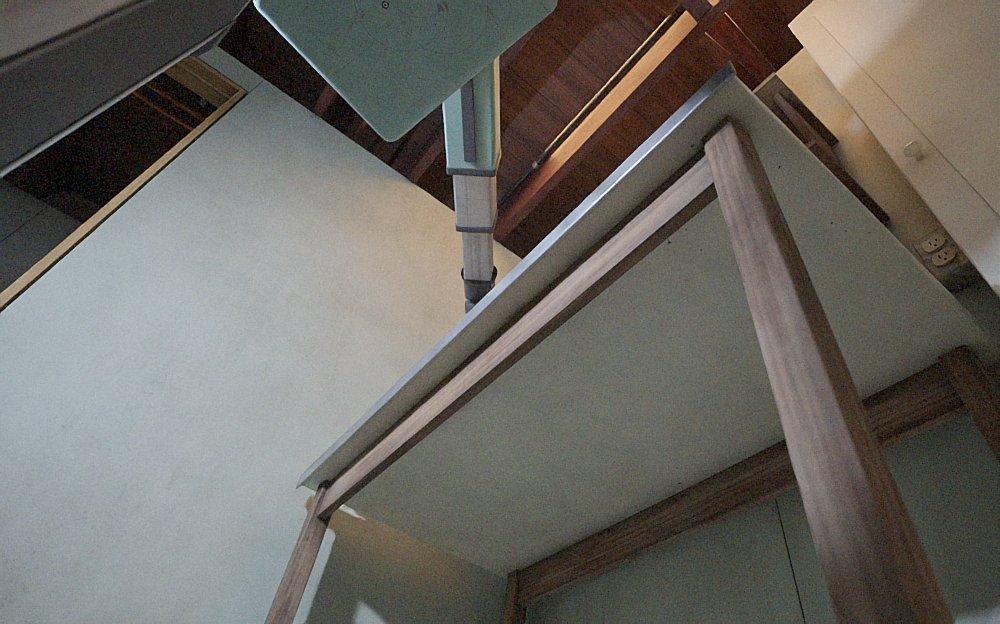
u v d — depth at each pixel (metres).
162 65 0.478
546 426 1.082
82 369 1.196
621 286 0.855
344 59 0.876
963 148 0.940
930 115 1.034
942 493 0.852
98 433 1.151
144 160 2.623
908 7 1.246
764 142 0.693
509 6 0.806
